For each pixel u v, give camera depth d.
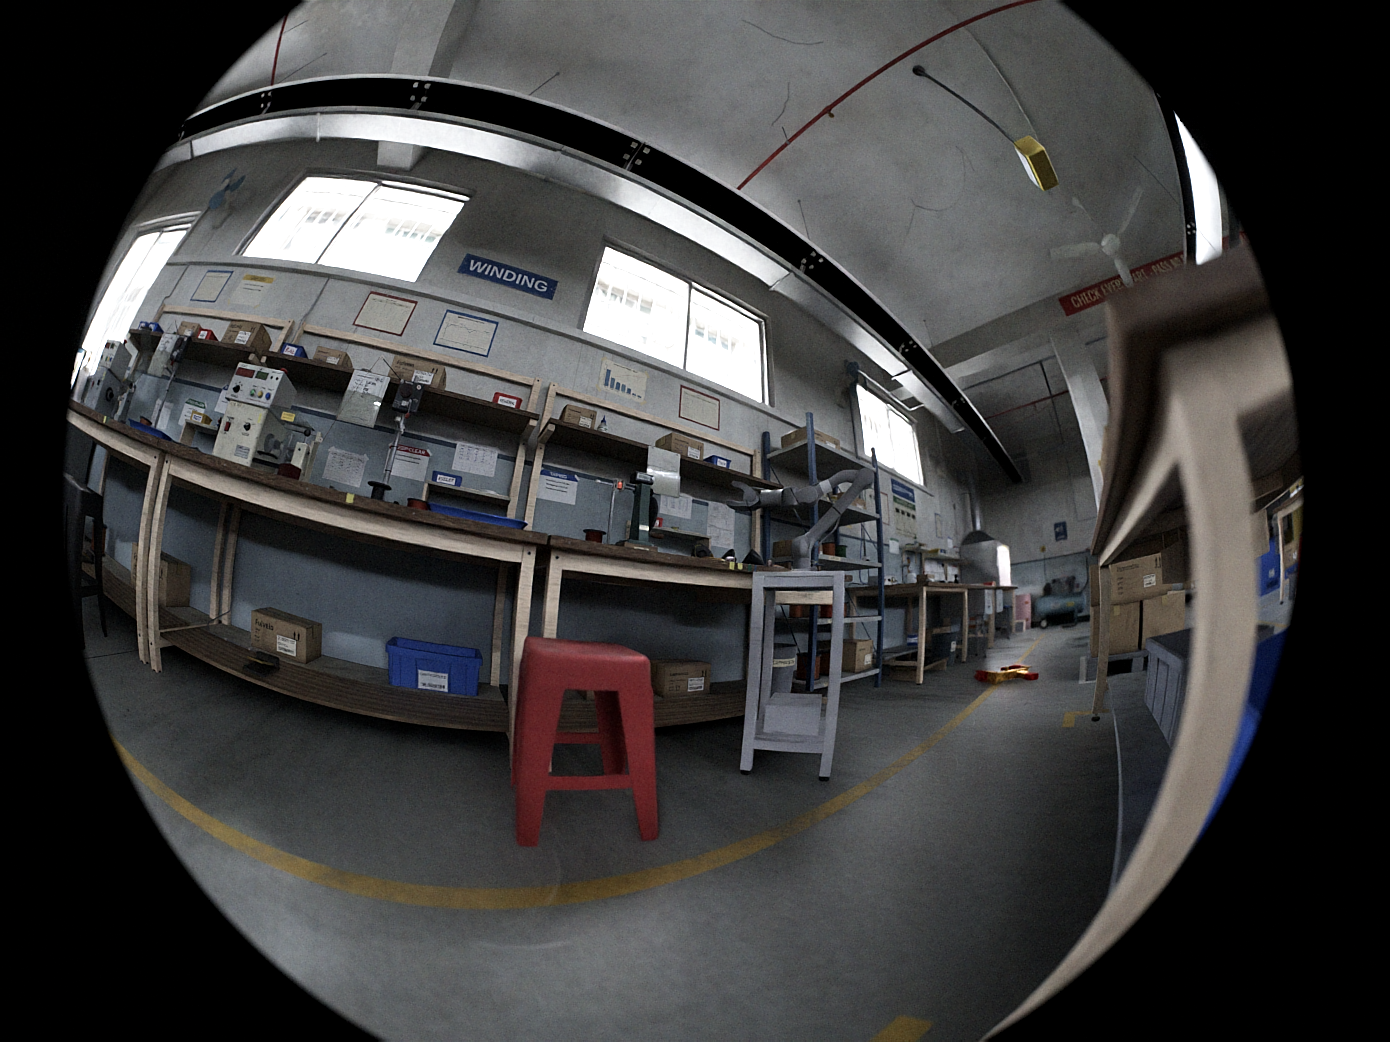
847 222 2.419
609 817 0.747
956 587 2.810
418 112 1.141
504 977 0.172
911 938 0.233
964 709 1.470
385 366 1.480
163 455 0.382
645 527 1.486
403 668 1.118
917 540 3.700
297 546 1.121
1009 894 0.223
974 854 0.399
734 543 2.435
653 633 2.013
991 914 0.198
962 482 5.427
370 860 0.305
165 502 0.383
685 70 1.358
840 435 3.376
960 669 2.528
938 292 2.892
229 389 0.671
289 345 1.005
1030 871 0.249
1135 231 1.018
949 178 1.721
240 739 0.359
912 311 3.237
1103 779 0.374
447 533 0.979
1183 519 0.322
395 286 1.501
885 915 0.317
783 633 2.521
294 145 0.920
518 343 1.904
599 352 2.173
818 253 2.047
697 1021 0.139
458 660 1.235
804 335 3.426
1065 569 4.333
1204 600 0.059
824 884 0.457
